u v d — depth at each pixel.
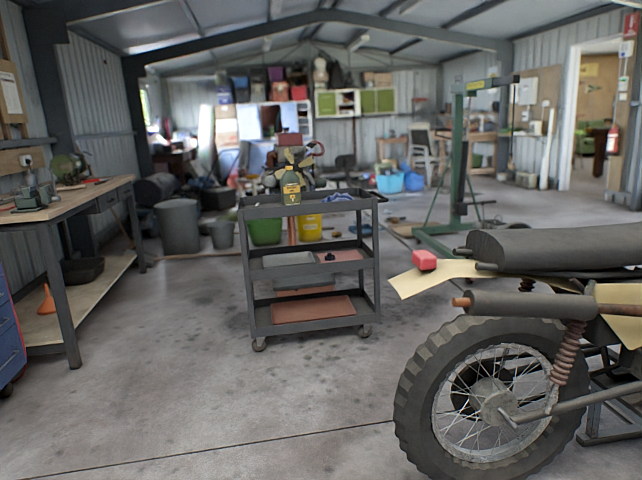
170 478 1.665
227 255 4.443
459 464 1.429
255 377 2.291
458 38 7.319
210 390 2.202
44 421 2.041
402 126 10.606
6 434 1.968
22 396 2.248
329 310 2.738
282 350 2.543
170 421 1.988
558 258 1.209
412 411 1.338
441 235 4.695
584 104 11.091
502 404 1.388
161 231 4.437
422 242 4.484
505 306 1.120
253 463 1.714
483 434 1.793
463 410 1.495
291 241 3.796
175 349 2.629
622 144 5.410
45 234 2.269
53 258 2.305
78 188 3.066
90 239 4.304
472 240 1.358
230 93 9.402
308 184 3.082
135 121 6.861
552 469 1.601
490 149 8.595
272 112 9.974
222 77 9.566
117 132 5.876
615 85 11.094
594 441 1.697
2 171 3.099
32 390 2.295
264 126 10.022
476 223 3.904
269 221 4.592
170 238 4.404
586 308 1.162
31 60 3.852
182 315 3.096
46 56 3.860
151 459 1.775
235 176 8.468
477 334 1.304
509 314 1.132
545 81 6.694
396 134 10.633
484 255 1.290
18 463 1.789
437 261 1.302
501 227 3.375
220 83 9.572
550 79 6.579
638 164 5.074
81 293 3.104
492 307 1.114
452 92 4.091
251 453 1.767
